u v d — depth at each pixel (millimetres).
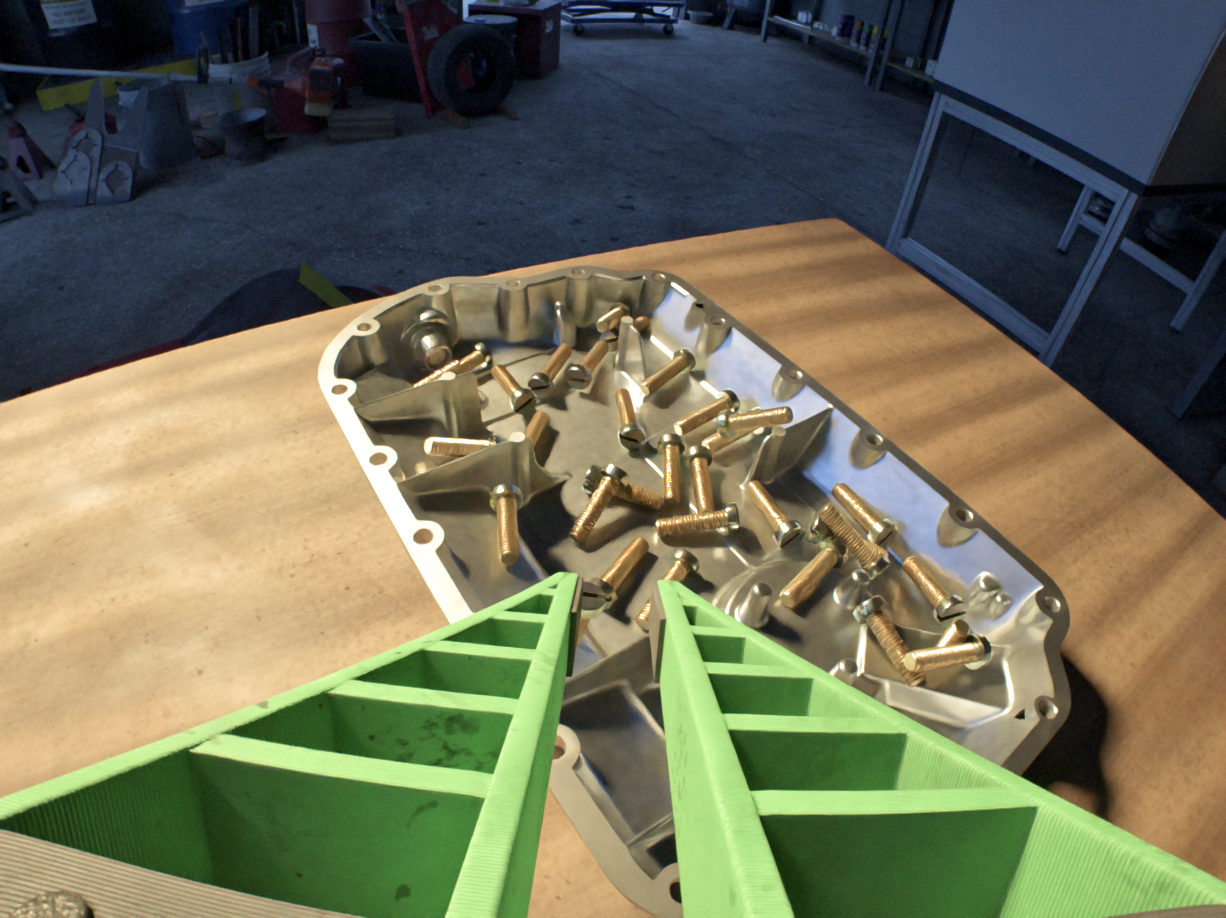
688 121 3394
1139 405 1954
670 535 289
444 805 51
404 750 67
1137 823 215
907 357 423
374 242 2179
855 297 471
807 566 262
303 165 2640
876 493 291
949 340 445
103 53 3376
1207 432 1903
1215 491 1687
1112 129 1335
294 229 2220
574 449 322
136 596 250
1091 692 257
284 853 52
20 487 281
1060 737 242
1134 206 1375
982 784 57
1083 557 313
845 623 251
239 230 2201
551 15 3667
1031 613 237
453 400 305
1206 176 1474
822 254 515
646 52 4577
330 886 52
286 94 2794
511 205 2449
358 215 2318
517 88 3607
